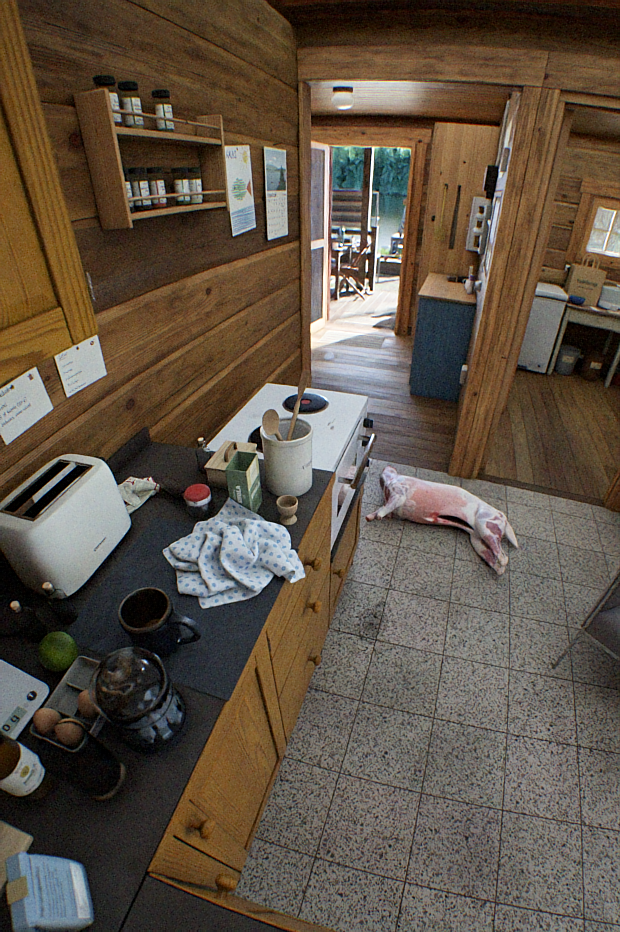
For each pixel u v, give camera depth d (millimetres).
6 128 368
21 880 363
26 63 355
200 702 681
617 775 1380
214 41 1004
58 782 563
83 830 518
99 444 1068
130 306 1047
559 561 2214
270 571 892
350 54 1414
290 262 1987
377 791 1380
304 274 2155
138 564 900
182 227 1146
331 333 4825
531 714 1583
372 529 2362
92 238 852
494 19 1234
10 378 467
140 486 1042
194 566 877
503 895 1121
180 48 893
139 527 988
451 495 2289
